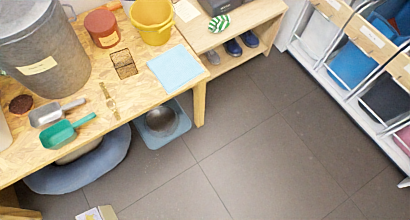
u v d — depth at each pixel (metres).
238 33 1.329
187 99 1.642
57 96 0.974
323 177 1.448
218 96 1.657
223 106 1.626
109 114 0.973
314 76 1.661
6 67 0.781
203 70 1.063
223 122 1.579
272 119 1.596
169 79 1.039
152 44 1.103
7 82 1.022
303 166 1.473
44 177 1.273
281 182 1.431
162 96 1.012
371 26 1.165
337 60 1.488
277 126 1.576
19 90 1.008
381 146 1.465
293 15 1.546
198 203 1.372
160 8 1.093
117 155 1.366
